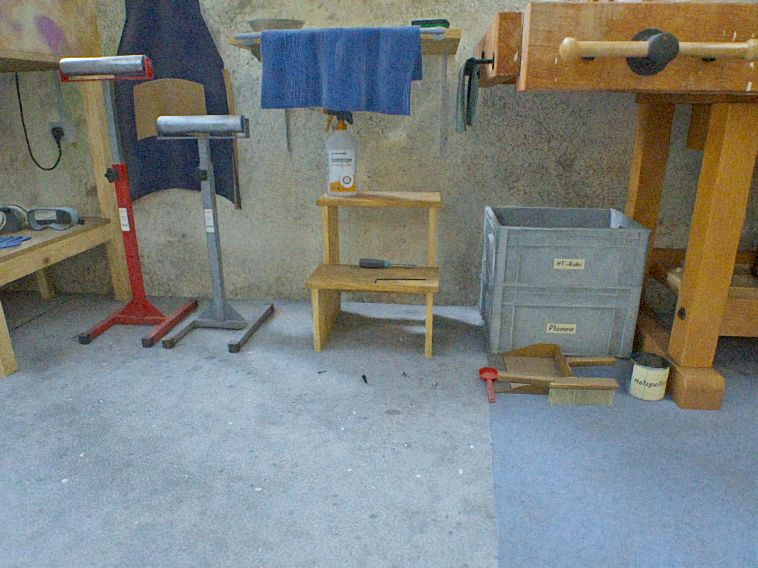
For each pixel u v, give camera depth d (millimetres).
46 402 1250
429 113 1658
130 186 1820
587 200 1685
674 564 781
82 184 1878
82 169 1855
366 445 1091
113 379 1362
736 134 1050
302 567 795
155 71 1687
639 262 1349
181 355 1497
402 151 1706
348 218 1800
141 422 1172
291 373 1393
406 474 1003
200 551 823
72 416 1193
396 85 1204
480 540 843
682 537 832
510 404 1230
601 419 1164
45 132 1829
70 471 1007
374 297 1882
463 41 1580
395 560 807
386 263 1535
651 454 1041
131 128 1739
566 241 1362
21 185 1909
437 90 1634
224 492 956
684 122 1574
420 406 1234
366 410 1219
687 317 1197
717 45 825
